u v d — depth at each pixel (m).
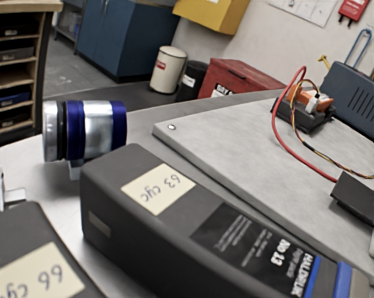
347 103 0.683
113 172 0.128
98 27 2.141
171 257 0.119
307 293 0.121
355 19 1.883
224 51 2.439
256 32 2.262
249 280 0.115
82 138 0.160
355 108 0.679
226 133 0.327
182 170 0.251
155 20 2.218
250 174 0.276
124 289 0.135
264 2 2.136
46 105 0.141
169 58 2.360
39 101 1.055
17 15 0.879
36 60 0.916
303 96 0.498
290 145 0.384
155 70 2.444
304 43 2.143
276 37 2.213
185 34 2.533
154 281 0.133
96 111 0.167
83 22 2.214
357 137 0.605
